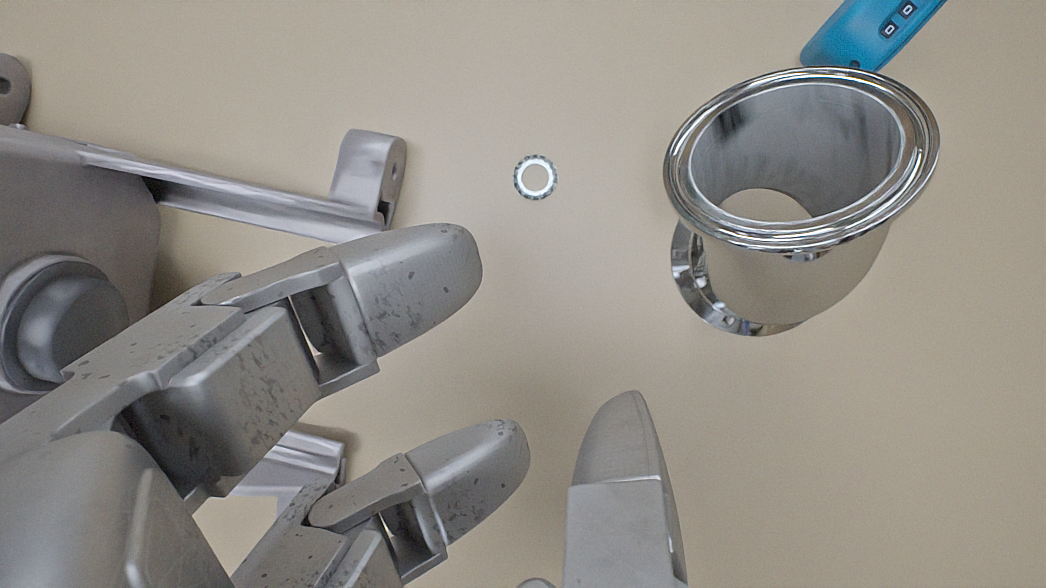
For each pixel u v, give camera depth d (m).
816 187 0.205
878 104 0.154
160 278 0.257
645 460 0.096
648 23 0.229
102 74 0.250
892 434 0.238
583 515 0.088
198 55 0.246
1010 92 0.221
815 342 0.236
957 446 0.236
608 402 0.116
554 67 0.234
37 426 0.084
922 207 0.228
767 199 0.232
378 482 0.147
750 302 0.183
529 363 0.247
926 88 0.223
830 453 0.240
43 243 0.185
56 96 0.253
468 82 0.238
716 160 0.182
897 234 0.230
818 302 0.173
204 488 0.103
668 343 0.241
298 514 0.143
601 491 0.091
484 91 0.237
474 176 0.241
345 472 0.259
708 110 0.176
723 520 0.247
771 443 0.242
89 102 0.252
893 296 0.232
